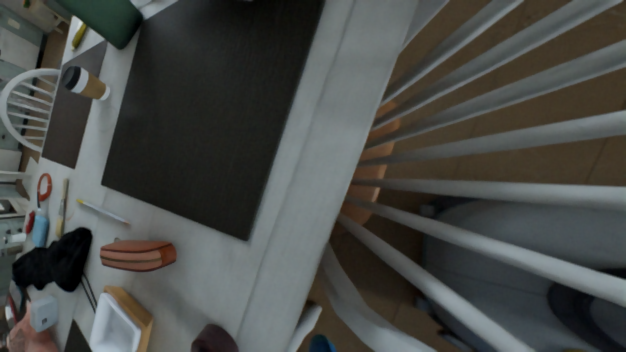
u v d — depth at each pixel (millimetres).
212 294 226
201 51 282
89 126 497
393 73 585
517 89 139
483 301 329
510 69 459
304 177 182
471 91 491
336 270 254
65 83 394
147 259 223
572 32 417
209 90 264
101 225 400
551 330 291
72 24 695
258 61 224
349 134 165
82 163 496
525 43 142
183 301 250
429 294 147
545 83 127
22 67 3297
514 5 155
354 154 161
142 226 319
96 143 460
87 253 413
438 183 176
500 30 475
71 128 570
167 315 263
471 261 342
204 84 271
